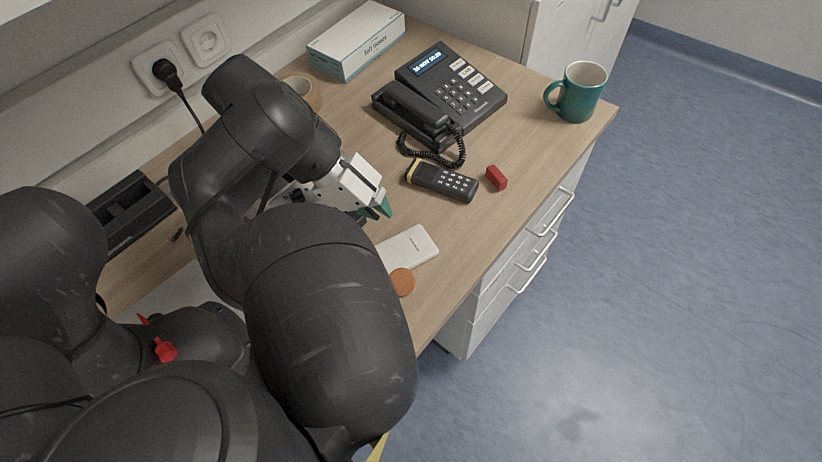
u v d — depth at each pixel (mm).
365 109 964
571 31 1178
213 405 177
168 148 934
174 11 787
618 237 1597
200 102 938
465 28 1105
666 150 1806
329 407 244
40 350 301
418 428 1288
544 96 869
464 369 1373
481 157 869
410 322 691
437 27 1165
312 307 269
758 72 1953
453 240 769
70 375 303
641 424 1260
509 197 812
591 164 1789
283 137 480
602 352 1377
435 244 766
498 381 1348
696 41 2031
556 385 1331
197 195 477
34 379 273
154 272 769
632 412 1279
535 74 994
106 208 792
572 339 1405
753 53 1919
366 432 258
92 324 441
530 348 1397
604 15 1214
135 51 759
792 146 1778
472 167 856
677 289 1476
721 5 1878
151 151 910
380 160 880
